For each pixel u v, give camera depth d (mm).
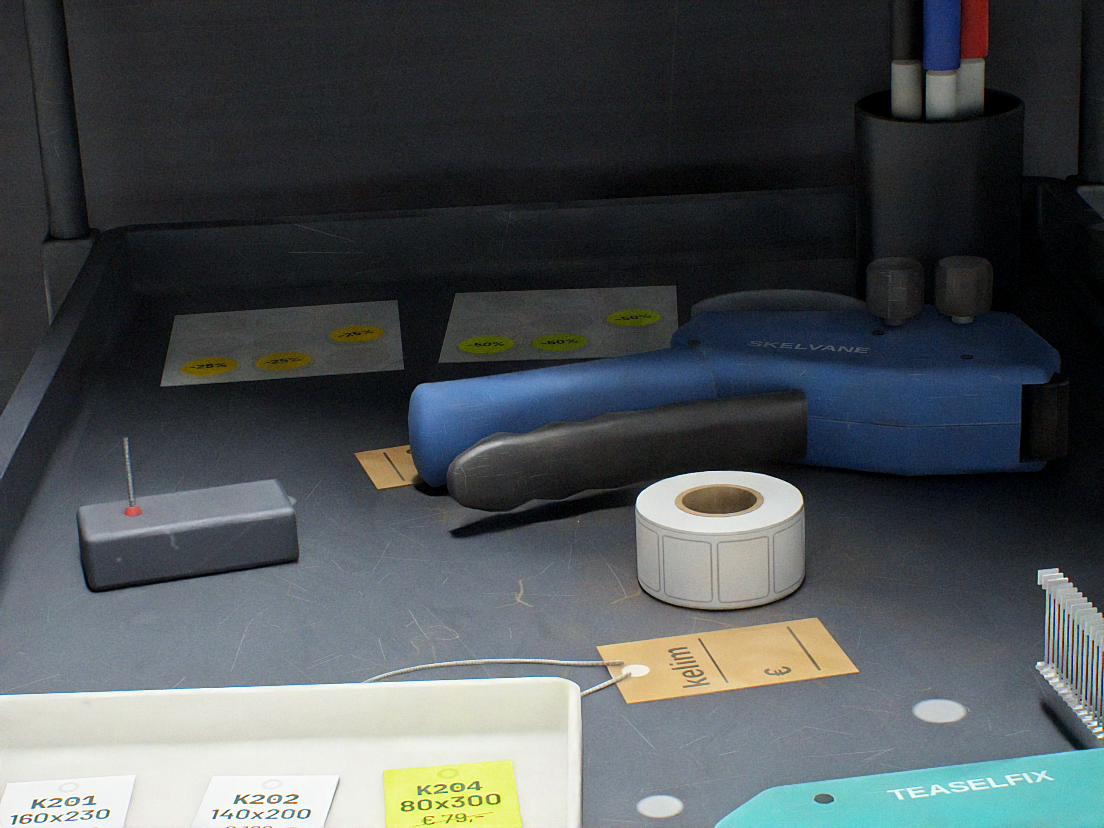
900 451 840
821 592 756
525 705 659
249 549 792
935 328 874
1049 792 572
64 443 915
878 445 843
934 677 696
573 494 823
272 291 1105
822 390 844
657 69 1199
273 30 1186
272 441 913
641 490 847
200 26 1185
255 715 662
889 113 1050
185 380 987
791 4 1190
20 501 835
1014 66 1204
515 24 1189
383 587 777
